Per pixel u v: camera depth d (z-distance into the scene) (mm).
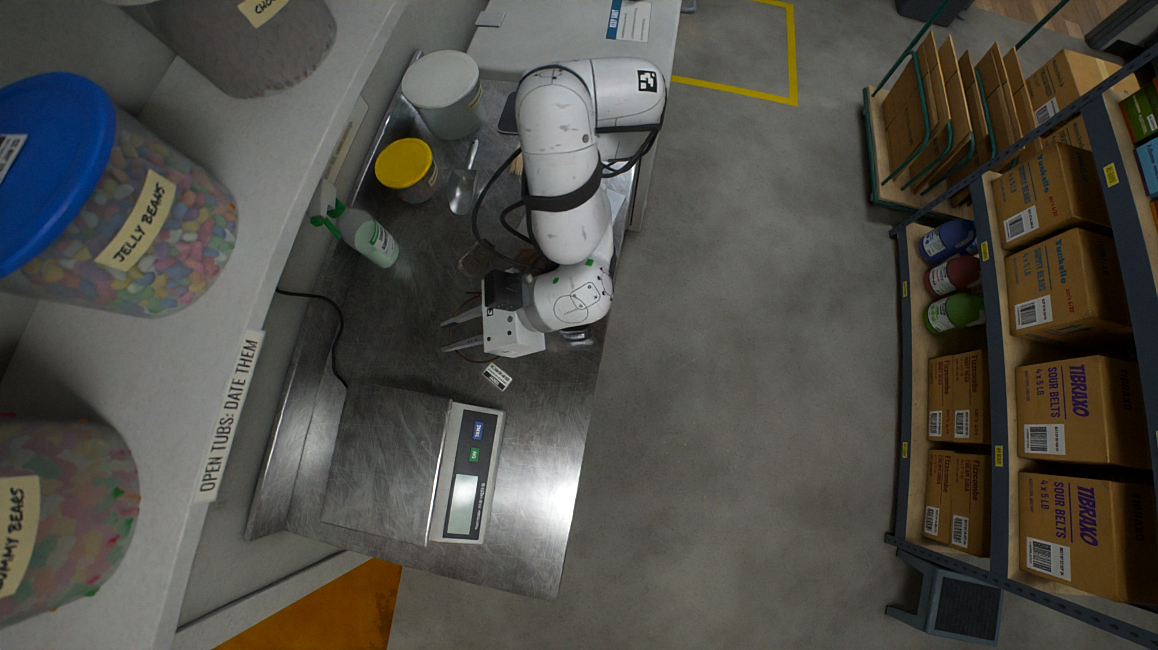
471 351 813
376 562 1473
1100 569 768
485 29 1017
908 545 1360
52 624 255
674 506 1540
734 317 1725
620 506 1541
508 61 984
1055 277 1007
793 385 1655
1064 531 866
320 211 605
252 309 325
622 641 1412
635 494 1552
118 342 315
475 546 722
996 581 986
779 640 1407
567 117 343
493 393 793
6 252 194
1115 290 912
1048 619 1397
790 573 1471
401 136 917
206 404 303
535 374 803
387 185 803
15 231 199
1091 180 1002
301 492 739
